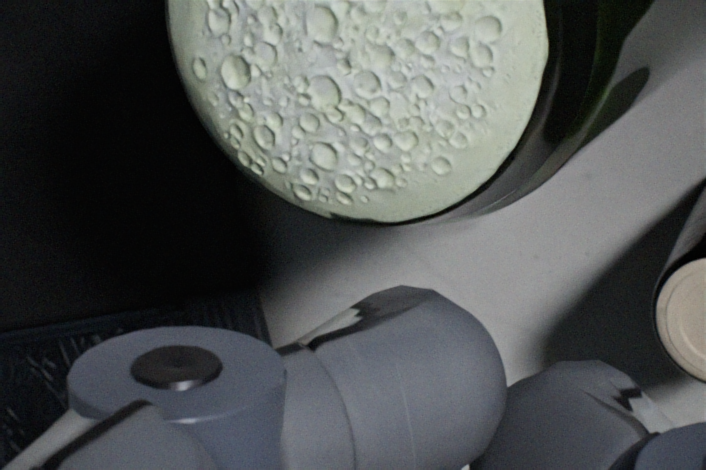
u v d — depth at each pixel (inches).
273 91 11.49
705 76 16.00
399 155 11.32
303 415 5.39
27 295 18.84
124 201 18.13
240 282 18.32
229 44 11.59
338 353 5.56
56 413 19.14
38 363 19.06
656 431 5.91
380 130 11.27
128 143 17.98
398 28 11.04
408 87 11.14
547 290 17.27
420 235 17.68
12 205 18.57
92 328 18.64
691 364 14.27
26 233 18.59
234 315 18.25
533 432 6.12
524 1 10.86
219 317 18.26
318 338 5.60
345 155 11.46
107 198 18.17
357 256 18.05
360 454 5.51
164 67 17.74
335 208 11.79
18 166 18.41
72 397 5.27
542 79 11.00
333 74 11.24
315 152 11.53
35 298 18.81
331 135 11.43
